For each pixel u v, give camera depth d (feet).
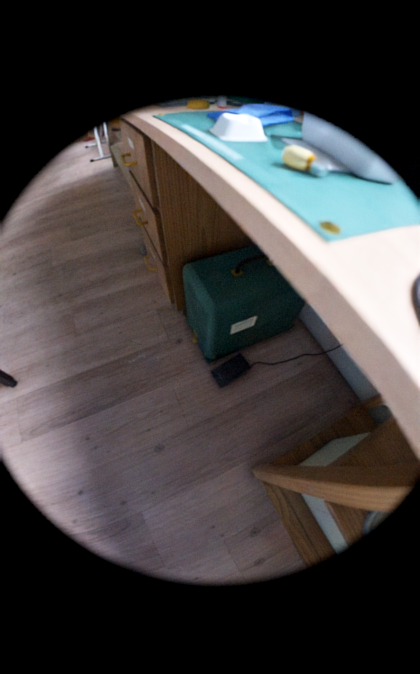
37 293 3.455
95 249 4.074
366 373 0.400
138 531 1.983
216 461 2.397
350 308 0.385
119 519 2.024
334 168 0.683
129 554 1.845
